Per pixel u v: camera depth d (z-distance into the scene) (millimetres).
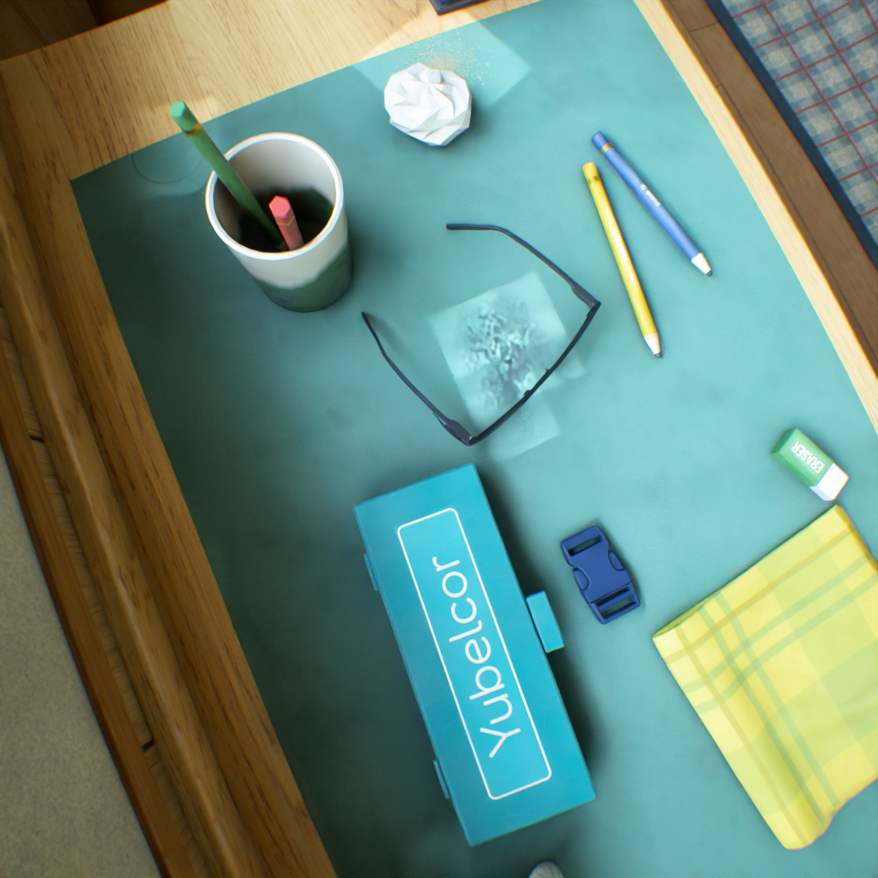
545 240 475
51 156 480
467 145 485
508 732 390
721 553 443
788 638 429
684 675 421
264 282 411
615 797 418
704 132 490
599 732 424
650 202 471
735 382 461
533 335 464
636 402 458
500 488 447
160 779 367
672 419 456
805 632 430
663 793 419
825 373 463
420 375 458
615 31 503
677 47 502
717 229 478
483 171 482
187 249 469
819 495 447
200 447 448
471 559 406
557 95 492
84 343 458
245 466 447
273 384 455
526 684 395
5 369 385
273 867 409
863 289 1271
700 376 461
